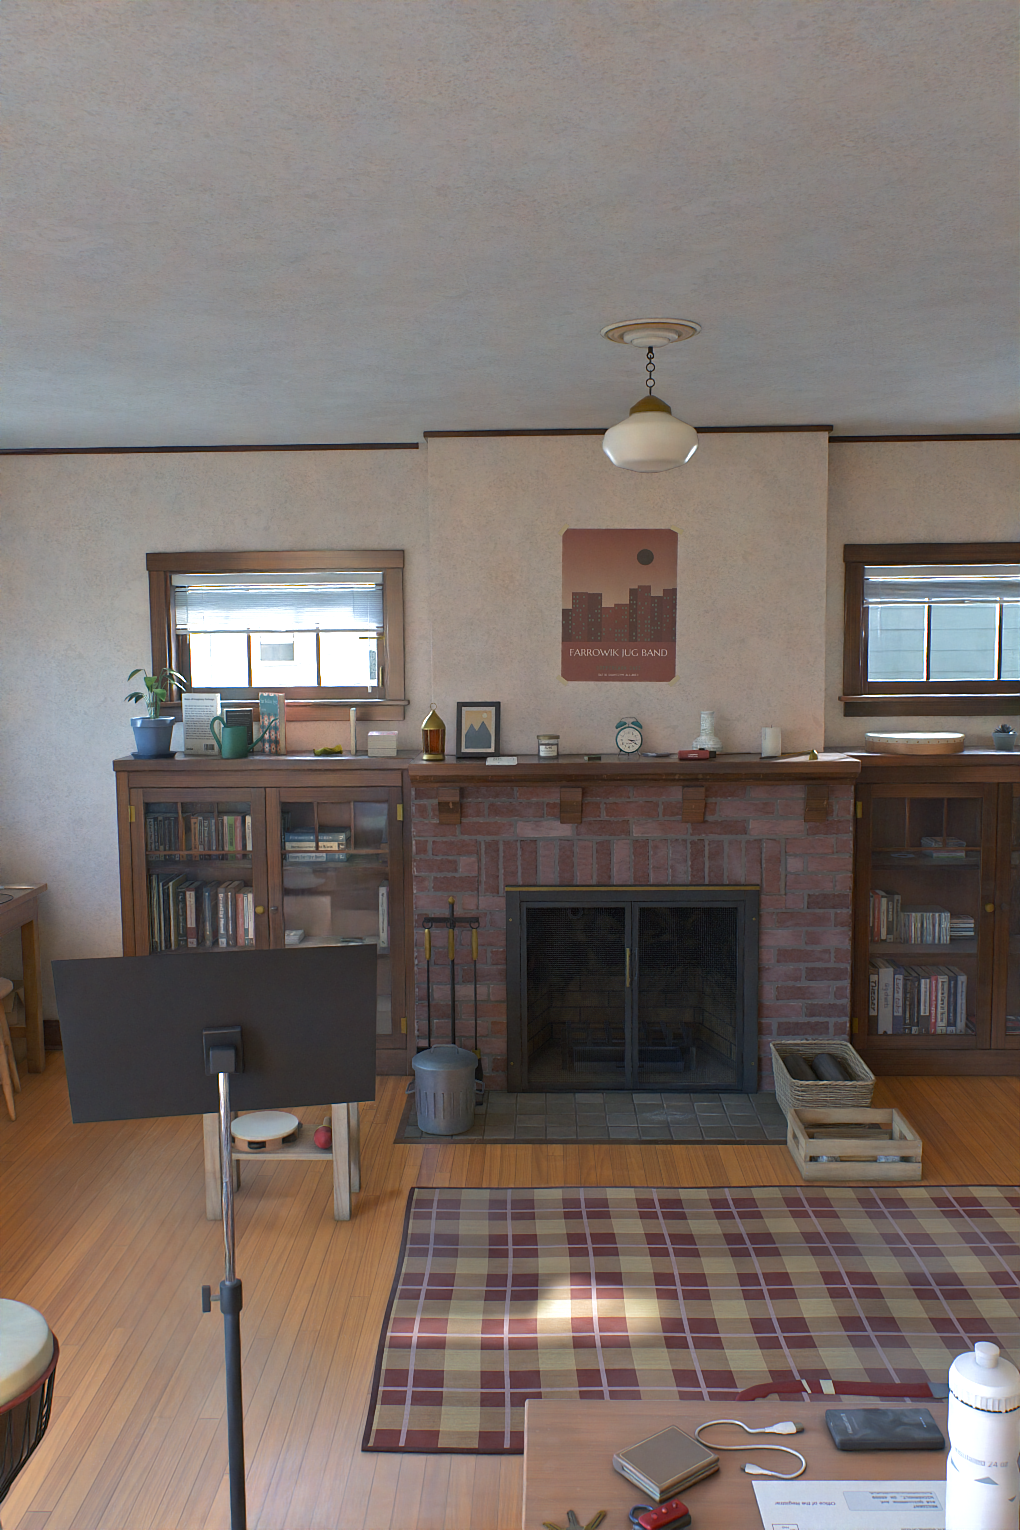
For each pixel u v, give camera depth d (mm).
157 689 4773
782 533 4632
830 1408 1677
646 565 4658
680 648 4686
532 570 4674
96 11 1527
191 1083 2026
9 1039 4619
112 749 5065
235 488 4946
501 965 4597
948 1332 3004
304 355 3379
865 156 2014
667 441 3055
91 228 2326
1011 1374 1325
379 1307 3153
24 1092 4688
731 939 4736
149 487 4956
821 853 4517
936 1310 3102
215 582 4996
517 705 4726
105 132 1889
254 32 1583
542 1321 3070
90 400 3975
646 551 4653
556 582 4676
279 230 2348
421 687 5001
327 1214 3667
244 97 1772
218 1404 2759
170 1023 1964
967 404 4199
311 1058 2044
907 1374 2835
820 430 4577
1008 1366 1339
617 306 2911
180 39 1600
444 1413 2709
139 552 4983
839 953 4551
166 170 2044
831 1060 4459
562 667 4705
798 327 3127
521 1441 2612
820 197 2201
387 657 4994
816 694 4687
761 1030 4589
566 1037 5049
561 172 2070
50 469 4961
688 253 2514
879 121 1877
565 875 4550
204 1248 3469
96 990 1912
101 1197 3794
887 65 1693
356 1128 3789
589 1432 1632
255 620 5029
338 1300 3188
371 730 5025
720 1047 4856
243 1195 3798
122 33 1582
